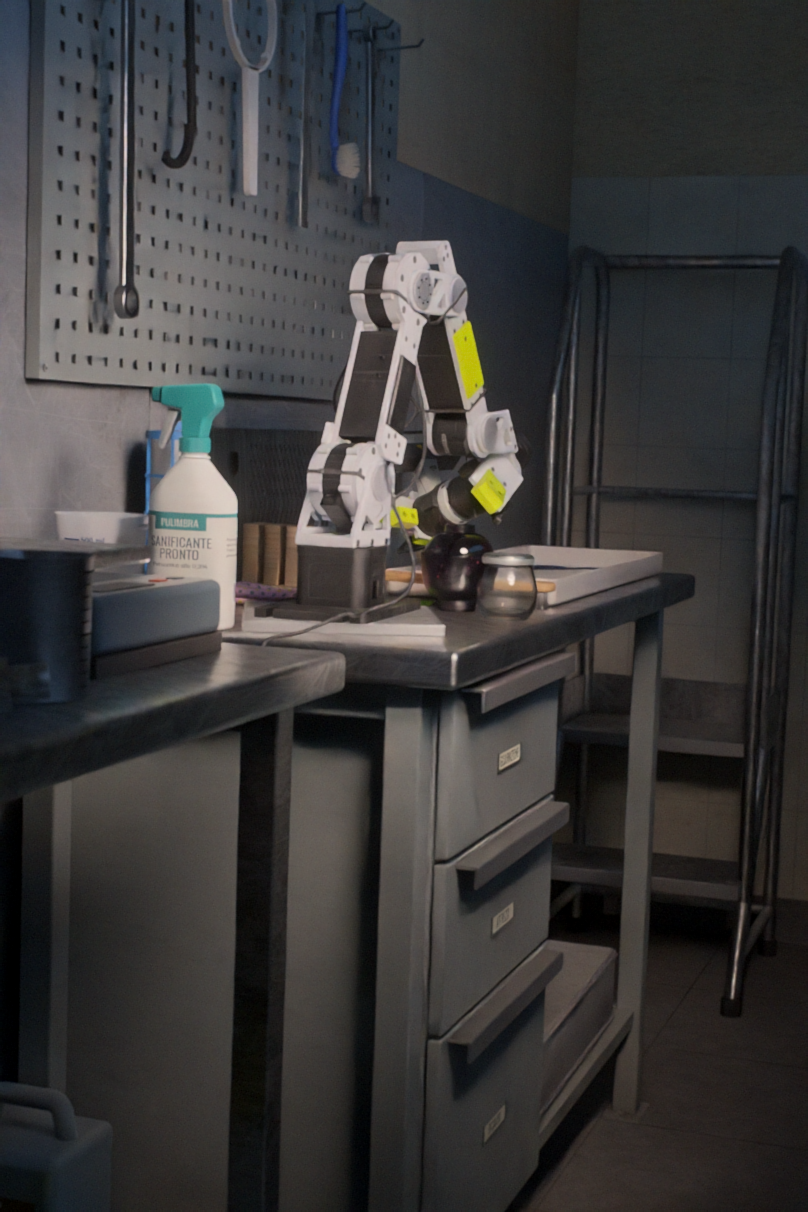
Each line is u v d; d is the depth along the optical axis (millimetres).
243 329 2580
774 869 4094
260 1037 1830
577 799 4227
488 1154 2183
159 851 2069
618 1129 3050
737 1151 2973
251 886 1821
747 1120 3111
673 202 4190
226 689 1576
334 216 2868
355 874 1993
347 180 2909
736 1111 3151
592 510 4166
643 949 3080
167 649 1689
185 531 1966
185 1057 2077
